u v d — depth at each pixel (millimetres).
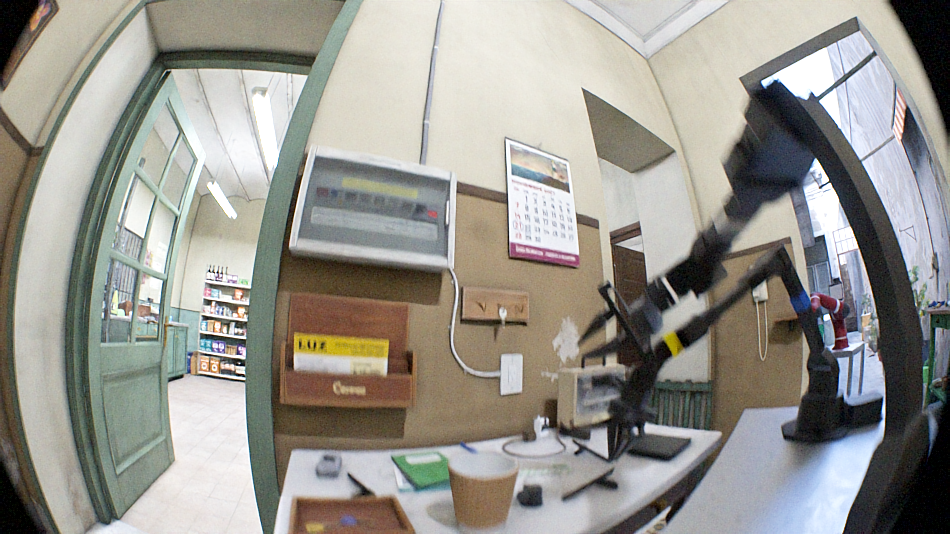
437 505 418
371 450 666
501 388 842
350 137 808
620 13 1776
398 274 793
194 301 4395
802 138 111
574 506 392
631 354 3563
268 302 628
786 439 322
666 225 1866
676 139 1852
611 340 492
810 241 5108
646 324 361
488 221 943
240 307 4615
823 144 92
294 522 273
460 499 344
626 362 3490
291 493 377
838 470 127
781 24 811
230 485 1239
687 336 433
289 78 2433
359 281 746
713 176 1626
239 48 986
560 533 318
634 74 1814
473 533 329
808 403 309
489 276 905
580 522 339
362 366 645
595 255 1124
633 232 3424
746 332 1337
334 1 877
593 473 513
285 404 606
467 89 1032
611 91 1532
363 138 824
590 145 1275
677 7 1518
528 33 1317
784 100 118
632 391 480
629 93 1653
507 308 891
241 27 869
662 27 1767
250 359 582
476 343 846
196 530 687
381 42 920
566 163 1146
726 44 1324
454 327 828
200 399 2754
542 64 1283
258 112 1921
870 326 2680
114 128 659
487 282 899
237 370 4311
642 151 1874
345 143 798
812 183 5268
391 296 773
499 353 869
